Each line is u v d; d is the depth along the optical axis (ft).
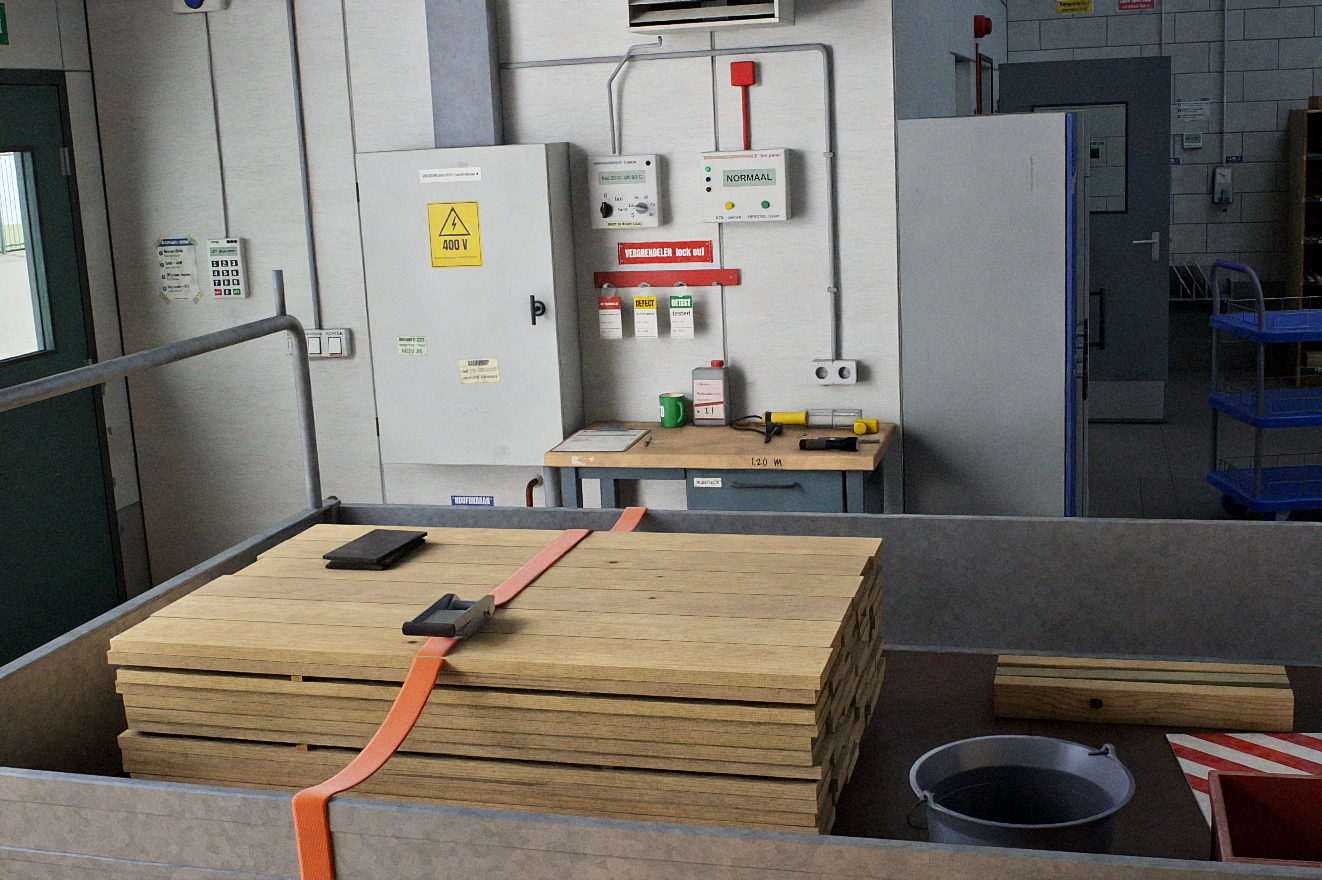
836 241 15.066
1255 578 10.396
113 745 9.480
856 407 15.360
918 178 14.728
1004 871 5.914
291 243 16.647
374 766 7.204
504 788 7.980
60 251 16.399
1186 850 7.877
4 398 8.418
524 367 15.444
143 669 8.474
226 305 17.020
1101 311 19.457
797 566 9.203
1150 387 28.802
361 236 16.426
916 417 15.219
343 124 16.195
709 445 14.617
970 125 14.495
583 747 7.805
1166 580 10.561
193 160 16.756
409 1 15.716
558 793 7.901
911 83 15.878
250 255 16.811
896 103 14.660
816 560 9.307
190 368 17.312
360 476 17.016
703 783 7.665
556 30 15.370
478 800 8.044
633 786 7.774
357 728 8.144
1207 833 8.048
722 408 15.454
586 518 11.626
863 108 14.728
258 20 16.206
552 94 15.520
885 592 11.120
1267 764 8.815
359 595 9.056
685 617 8.359
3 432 15.548
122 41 16.688
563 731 7.829
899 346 15.140
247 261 16.836
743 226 15.282
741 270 15.381
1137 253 28.363
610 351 15.929
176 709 8.449
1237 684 9.527
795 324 15.349
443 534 10.349
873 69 14.625
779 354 15.457
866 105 14.714
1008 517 10.805
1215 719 9.378
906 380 15.169
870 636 9.473
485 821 6.488
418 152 15.267
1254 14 32.621
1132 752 9.121
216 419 17.359
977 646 11.020
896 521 10.988
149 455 17.701
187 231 16.959
